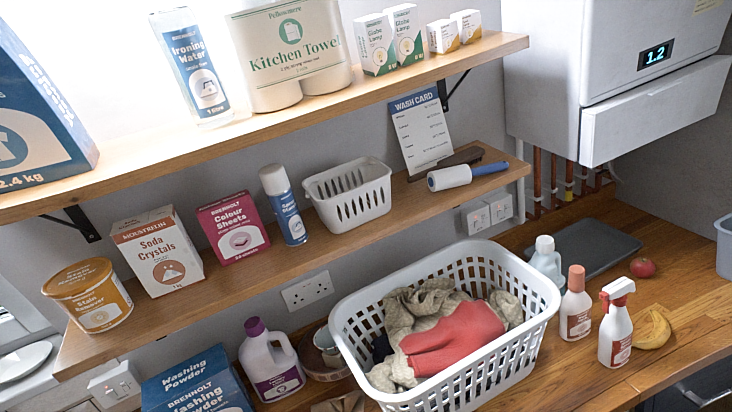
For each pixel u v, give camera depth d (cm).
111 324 93.2
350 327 117.3
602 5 95.6
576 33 100.3
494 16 119.9
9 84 71.7
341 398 115.1
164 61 92.6
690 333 118.0
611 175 142.8
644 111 110.5
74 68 87.5
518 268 115.6
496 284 126.9
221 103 85.7
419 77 91.9
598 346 113.5
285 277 98.5
